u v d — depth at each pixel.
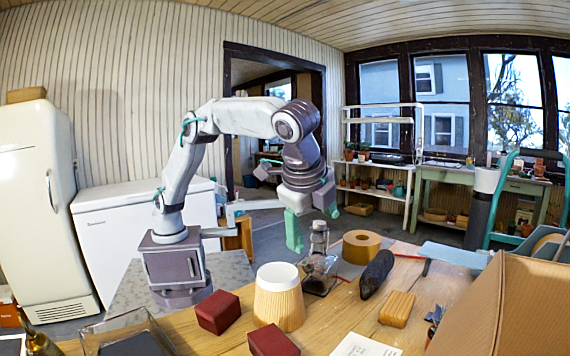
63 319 0.885
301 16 2.337
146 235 0.674
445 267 0.526
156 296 0.620
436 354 0.148
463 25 1.913
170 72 1.872
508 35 1.659
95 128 1.493
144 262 0.600
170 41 1.799
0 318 0.453
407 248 0.663
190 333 0.345
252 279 0.818
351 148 3.514
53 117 0.846
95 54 1.347
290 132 0.275
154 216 0.625
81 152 1.430
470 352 0.096
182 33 1.857
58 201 0.916
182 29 1.846
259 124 0.316
